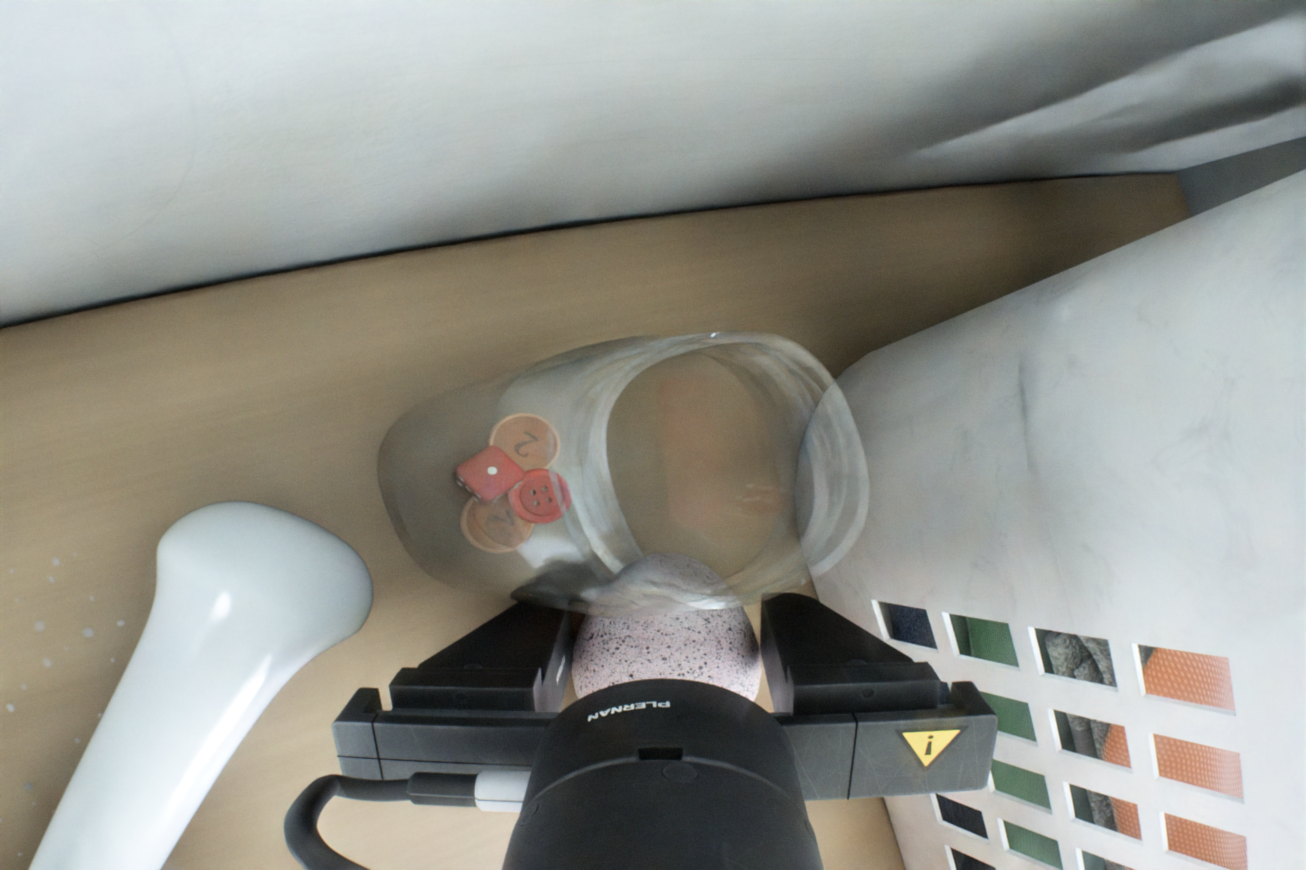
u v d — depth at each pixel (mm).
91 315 241
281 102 144
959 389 279
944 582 289
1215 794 210
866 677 210
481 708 210
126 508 241
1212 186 587
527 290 316
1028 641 261
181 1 98
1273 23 216
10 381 227
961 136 324
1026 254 471
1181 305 202
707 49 172
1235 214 205
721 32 164
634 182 288
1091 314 234
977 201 454
